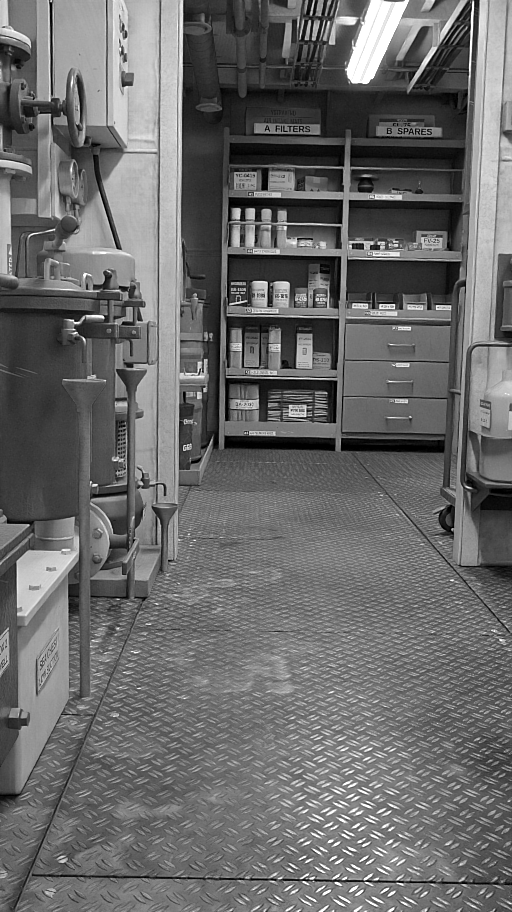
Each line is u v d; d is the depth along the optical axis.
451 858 1.193
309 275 5.652
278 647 2.000
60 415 1.709
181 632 2.089
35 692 1.405
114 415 2.154
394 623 2.188
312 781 1.394
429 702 1.711
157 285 2.661
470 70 2.958
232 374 5.516
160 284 2.653
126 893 1.104
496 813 1.310
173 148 2.604
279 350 5.555
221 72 5.193
